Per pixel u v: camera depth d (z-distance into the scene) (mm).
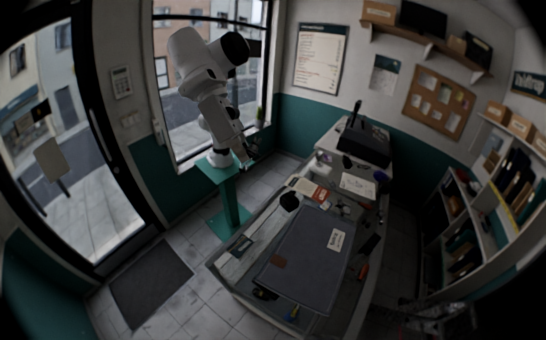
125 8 394
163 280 1053
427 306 622
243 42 318
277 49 1757
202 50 259
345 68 1572
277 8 1373
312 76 1845
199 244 1411
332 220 597
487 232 509
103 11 294
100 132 635
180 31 228
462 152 1106
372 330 801
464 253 679
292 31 1631
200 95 292
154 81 852
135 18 491
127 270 1010
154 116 953
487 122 733
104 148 689
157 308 842
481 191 651
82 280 599
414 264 1239
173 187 1382
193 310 918
